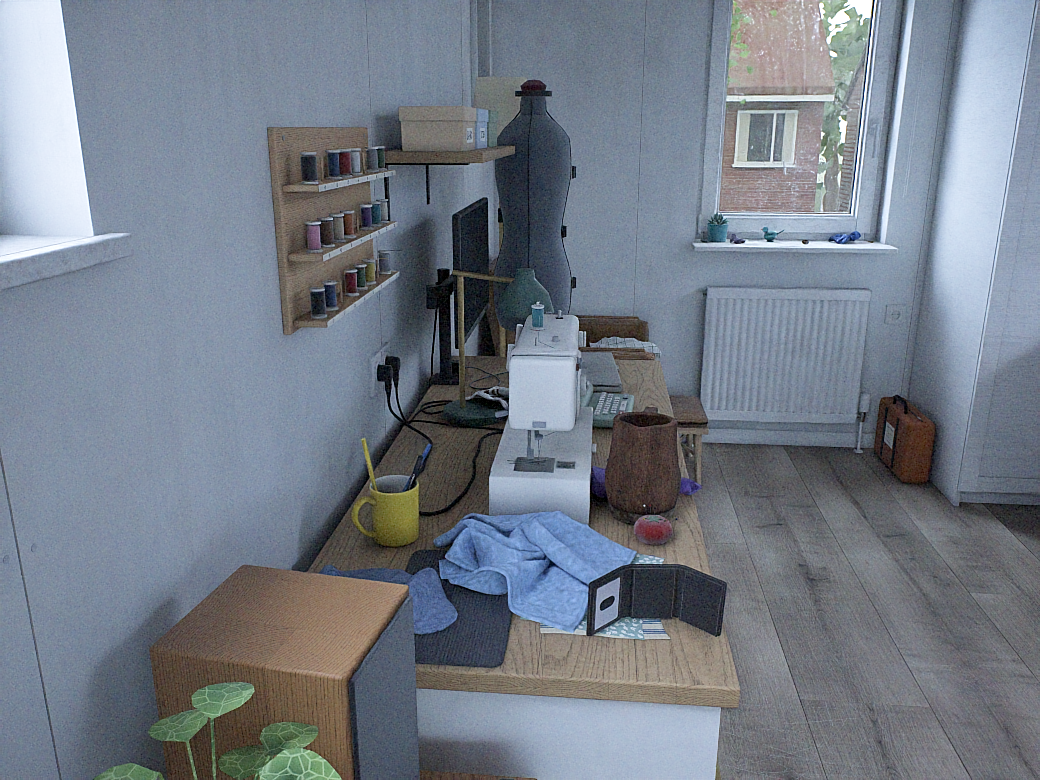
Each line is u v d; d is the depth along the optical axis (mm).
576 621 1167
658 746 1085
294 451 1358
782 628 2508
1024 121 2887
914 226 3635
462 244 1957
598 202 3736
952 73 3450
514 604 1199
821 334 3708
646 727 1078
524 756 1109
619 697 1058
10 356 694
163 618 956
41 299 731
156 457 930
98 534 825
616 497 1459
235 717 808
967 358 3236
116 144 837
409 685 925
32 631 731
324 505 1518
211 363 1057
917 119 3514
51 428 749
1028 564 2874
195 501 1025
